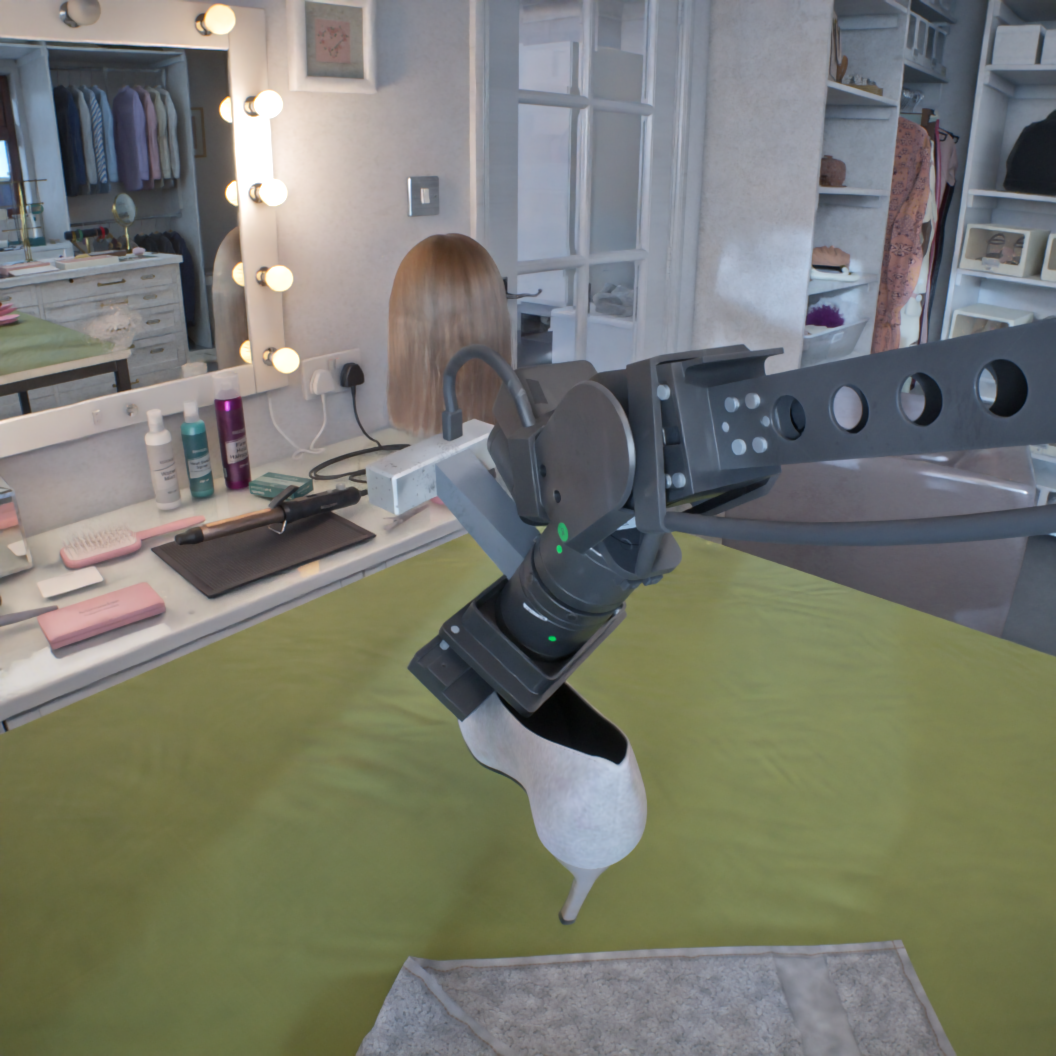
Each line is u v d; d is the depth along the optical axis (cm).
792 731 65.7
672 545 41.2
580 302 223.0
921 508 175.3
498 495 47.5
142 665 102.4
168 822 54.8
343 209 158.4
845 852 53.2
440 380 136.3
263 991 42.8
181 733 64.1
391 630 79.9
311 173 150.5
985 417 21.2
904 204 268.4
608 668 74.4
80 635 99.1
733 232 246.8
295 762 61.6
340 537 128.5
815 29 209.0
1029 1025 40.3
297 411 164.8
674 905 49.5
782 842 54.3
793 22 212.2
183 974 43.4
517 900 49.9
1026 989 42.3
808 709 68.4
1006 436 20.8
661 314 252.2
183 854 52.1
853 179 274.4
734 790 59.4
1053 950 44.6
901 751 62.9
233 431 143.1
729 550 96.9
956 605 178.7
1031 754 61.7
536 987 43.5
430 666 45.4
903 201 270.6
